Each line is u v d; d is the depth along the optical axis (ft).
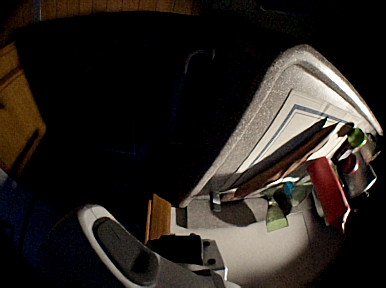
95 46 2.916
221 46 0.837
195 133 1.228
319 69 0.356
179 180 1.516
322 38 2.400
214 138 0.736
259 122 0.677
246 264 0.994
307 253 1.001
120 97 4.036
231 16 2.517
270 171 0.930
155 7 2.414
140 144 5.542
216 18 2.580
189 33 2.852
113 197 10.622
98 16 2.400
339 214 0.582
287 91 0.543
